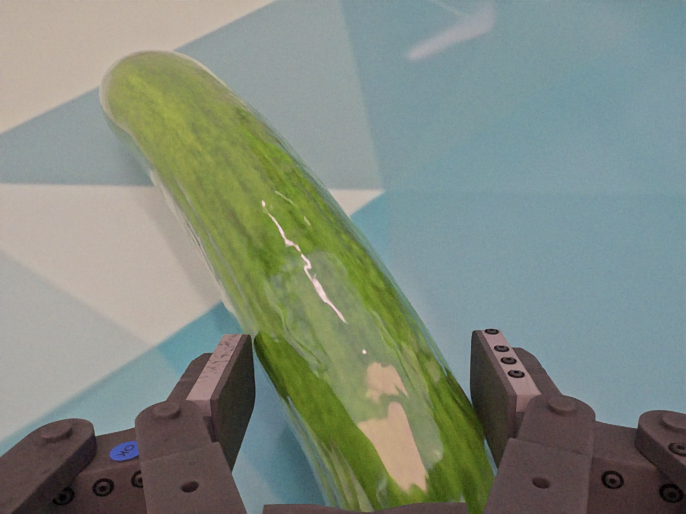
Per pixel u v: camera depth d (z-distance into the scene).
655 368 0.179
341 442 0.129
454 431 0.130
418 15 0.274
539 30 0.260
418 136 0.236
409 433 0.126
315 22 0.279
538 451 0.084
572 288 0.195
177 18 0.292
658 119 0.227
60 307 0.213
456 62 0.255
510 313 0.193
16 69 0.285
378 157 0.233
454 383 0.141
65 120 0.263
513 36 0.259
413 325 0.144
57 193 0.242
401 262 0.207
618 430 0.106
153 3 0.301
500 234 0.209
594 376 0.179
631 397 0.175
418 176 0.226
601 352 0.183
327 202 0.165
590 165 0.220
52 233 0.231
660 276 0.194
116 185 0.240
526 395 0.112
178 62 0.204
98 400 0.193
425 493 0.121
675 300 0.189
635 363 0.180
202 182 0.167
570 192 0.214
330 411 0.132
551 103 0.237
